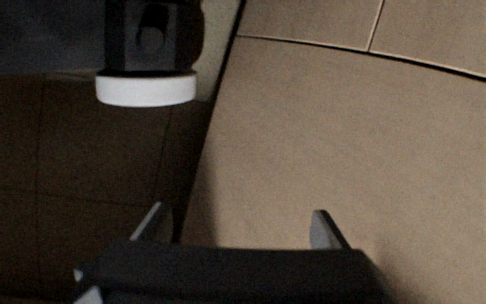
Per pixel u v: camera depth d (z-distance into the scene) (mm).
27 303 707
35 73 550
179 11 439
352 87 276
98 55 450
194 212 645
